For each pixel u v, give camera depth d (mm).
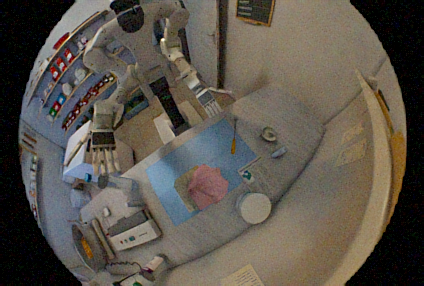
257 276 117
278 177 488
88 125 627
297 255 111
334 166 254
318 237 110
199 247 365
